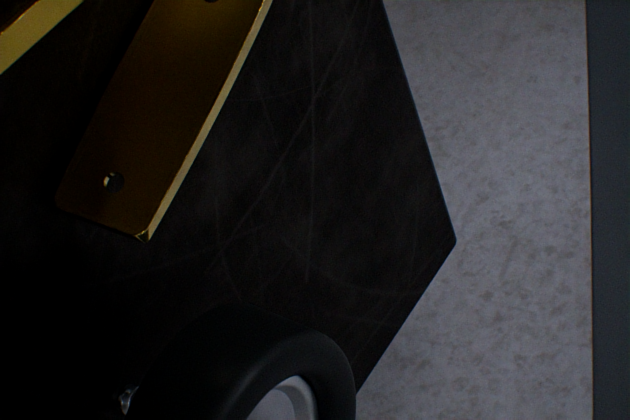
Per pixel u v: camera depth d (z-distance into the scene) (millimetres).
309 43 360
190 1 304
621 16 68
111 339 331
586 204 517
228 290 363
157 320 343
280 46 351
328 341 320
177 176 293
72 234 310
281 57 352
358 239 407
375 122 396
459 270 515
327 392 328
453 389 486
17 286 300
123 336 334
